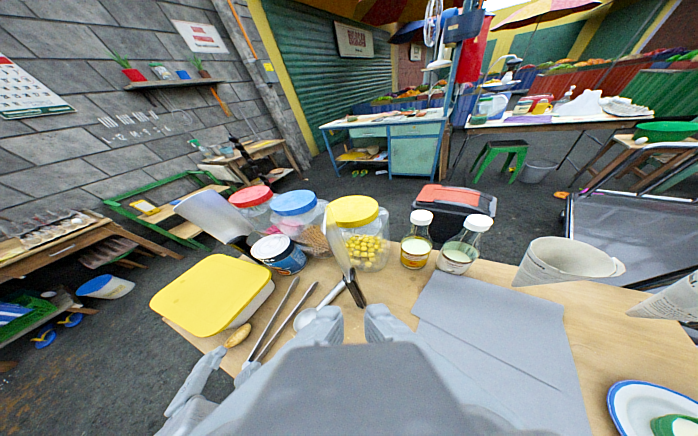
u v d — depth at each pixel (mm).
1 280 909
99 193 1374
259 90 2059
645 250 777
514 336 286
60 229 1053
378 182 2226
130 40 1311
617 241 831
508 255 1140
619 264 207
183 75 1510
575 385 236
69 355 1014
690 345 252
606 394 227
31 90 1059
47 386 902
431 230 1208
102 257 1270
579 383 237
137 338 1039
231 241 385
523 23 5316
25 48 1024
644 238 824
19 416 819
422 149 1763
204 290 364
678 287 213
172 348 967
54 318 1237
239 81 1978
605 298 312
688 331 549
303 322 346
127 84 1351
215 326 299
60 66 1120
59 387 891
